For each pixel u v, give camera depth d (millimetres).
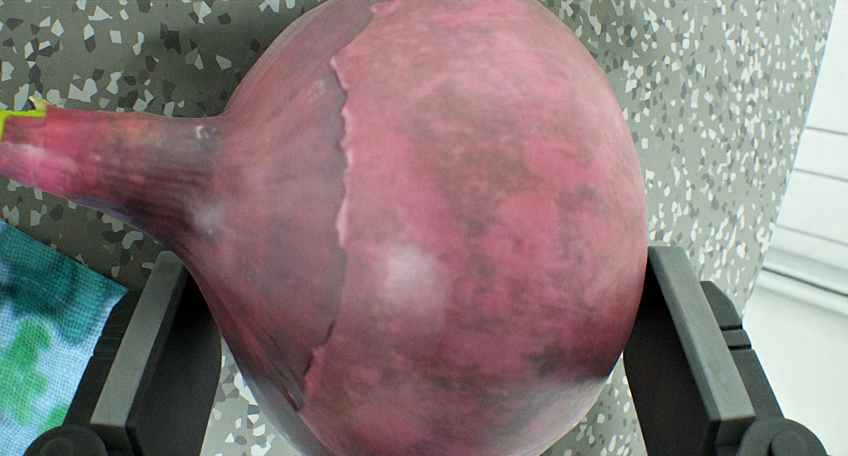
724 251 214
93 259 125
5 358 117
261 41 135
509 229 83
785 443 74
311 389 90
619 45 180
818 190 832
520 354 86
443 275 82
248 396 144
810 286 1121
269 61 99
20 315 118
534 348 86
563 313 86
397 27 90
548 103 87
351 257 84
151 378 88
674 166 196
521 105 86
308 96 89
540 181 84
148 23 124
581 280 87
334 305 85
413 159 83
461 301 83
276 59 97
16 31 112
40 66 115
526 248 83
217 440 142
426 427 88
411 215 82
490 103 85
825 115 650
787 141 225
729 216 213
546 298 85
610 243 90
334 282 85
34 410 121
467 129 84
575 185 86
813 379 1117
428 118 84
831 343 1112
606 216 89
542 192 84
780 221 1033
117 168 86
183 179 89
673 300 100
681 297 101
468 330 83
